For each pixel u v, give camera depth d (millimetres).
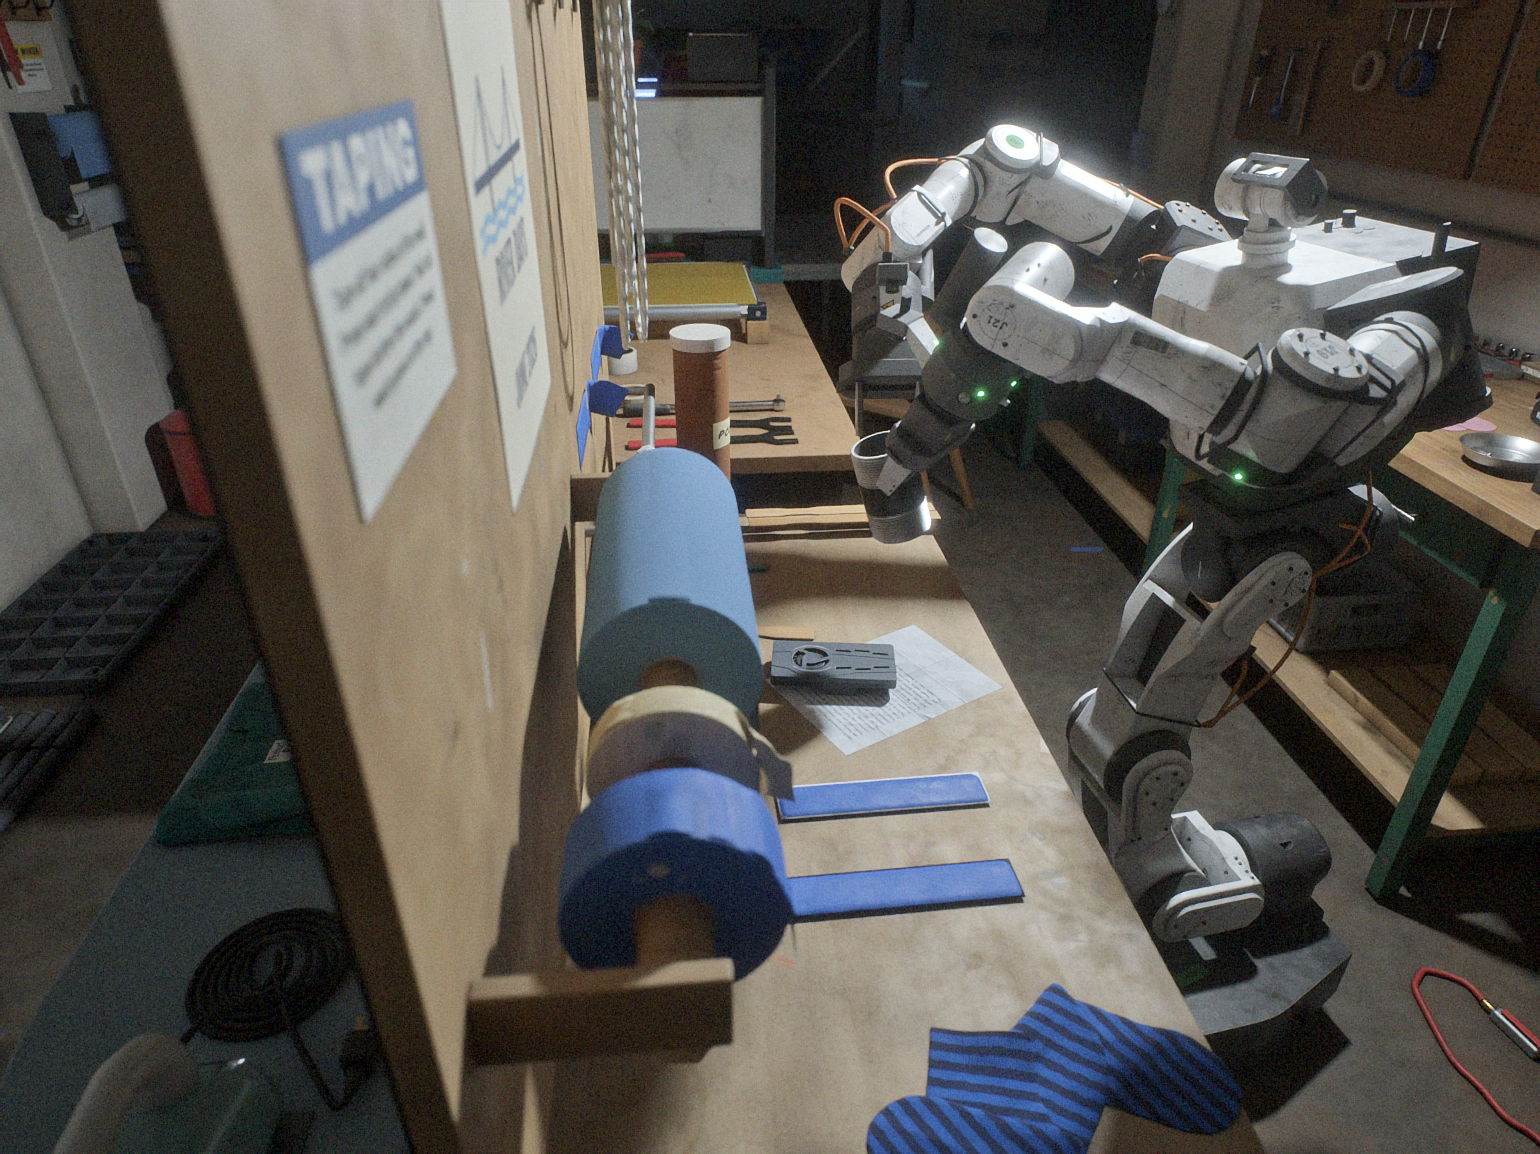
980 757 1062
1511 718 2255
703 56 2985
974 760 1057
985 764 1052
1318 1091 1666
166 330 242
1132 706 1436
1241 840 1714
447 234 431
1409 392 873
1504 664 2459
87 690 2643
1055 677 2733
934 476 3967
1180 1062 745
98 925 883
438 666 382
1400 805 1942
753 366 2430
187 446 3438
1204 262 1210
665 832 438
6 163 2871
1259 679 2728
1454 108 2506
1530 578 1645
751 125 3048
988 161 1316
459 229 456
